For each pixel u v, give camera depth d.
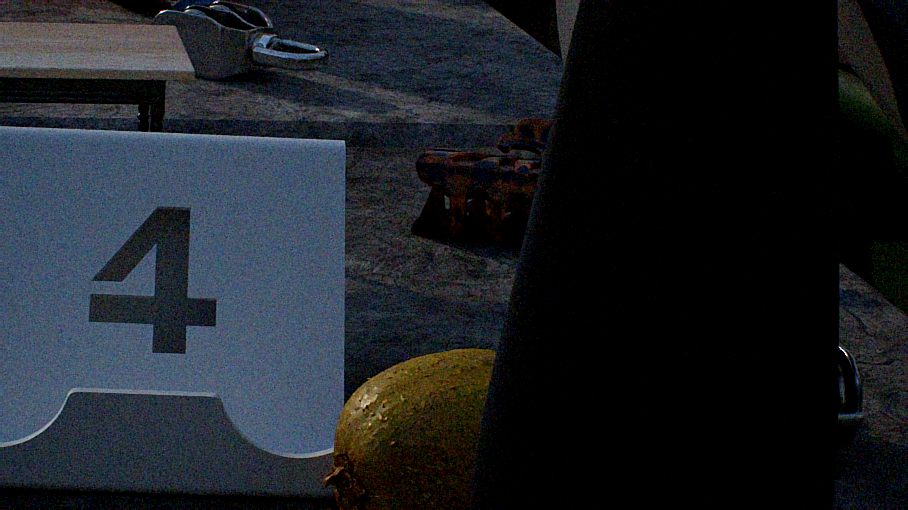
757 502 0.236
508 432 0.245
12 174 0.503
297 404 0.493
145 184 0.507
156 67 0.599
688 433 0.232
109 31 0.645
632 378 0.232
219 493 0.458
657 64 0.227
